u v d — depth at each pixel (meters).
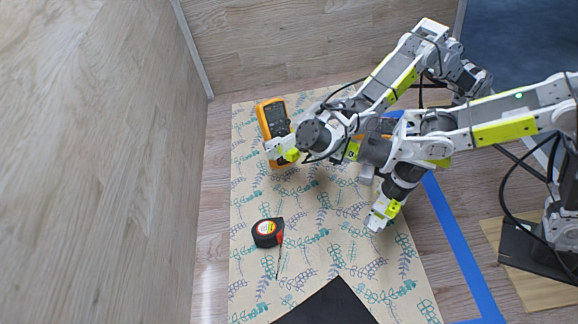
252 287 0.835
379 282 0.801
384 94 0.740
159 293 0.679
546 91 0.530
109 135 0.599
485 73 0.917
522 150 0.991
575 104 0.467
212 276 0.869
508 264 0.770
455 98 1.030
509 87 2.283
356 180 1.002
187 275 0.837
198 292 0.847
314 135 0.708
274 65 1.301
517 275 0.758
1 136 0.376
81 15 0.572
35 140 0.426
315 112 0.782
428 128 0.594
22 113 0.412
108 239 0.543
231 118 1.264
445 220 0.881
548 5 2.880
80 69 0.546
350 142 0.776
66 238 0.450
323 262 0.853
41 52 0.462
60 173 0.461
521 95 0.537
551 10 2.823
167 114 0.891
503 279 0.767
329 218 0.930
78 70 0.540
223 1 1.114
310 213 0.943
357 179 1.004
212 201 1.026
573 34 2.570
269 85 1.362
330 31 1.227
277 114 0.908
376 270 0.821
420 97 0.892
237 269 0.872
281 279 0.839
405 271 0.810
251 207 0.991
